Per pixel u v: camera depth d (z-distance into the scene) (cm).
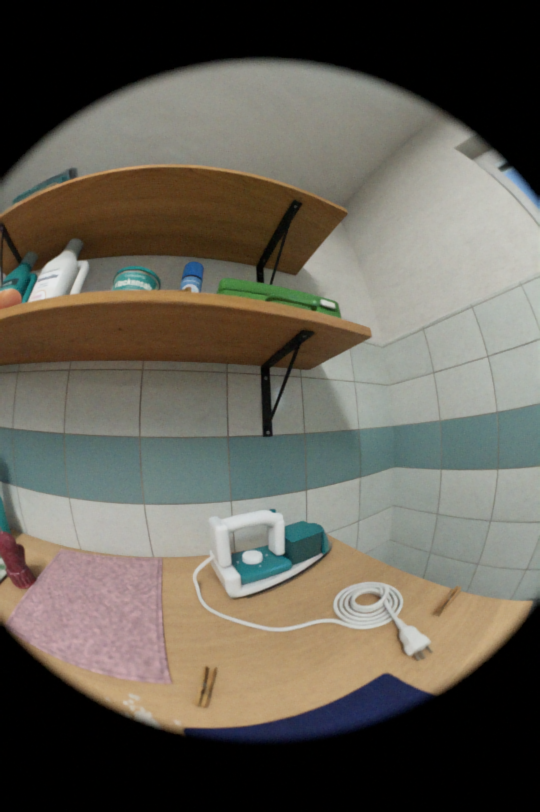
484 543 26.4
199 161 52.1
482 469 34.6
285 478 51.4
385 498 62.8
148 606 19.9
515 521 19.1
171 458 43.2
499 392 31.3
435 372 52.2
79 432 36.2
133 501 38.4
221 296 26.9
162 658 9.7
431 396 53.8
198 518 42.8
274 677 8.9
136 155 37.0
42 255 28.8
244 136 40.3
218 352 42.9
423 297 53.3
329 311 39.6
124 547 35.0
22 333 19.7
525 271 14.7
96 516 34.2
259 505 48.1
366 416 64.0
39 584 11.3
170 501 41.4
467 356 40.8
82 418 36.9
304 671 9.5
